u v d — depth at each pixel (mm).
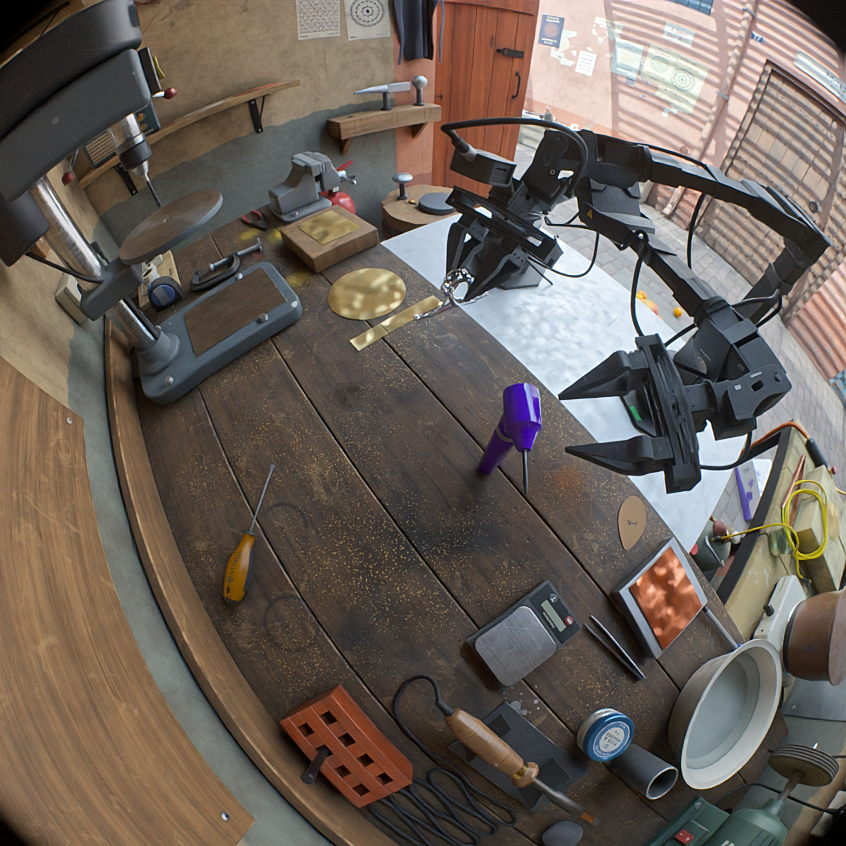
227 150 709
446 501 402
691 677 280
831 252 1065
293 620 338
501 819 221
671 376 244
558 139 235
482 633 324
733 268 2204
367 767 231
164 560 317
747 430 197
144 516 327
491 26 740
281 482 409
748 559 420
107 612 183
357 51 615
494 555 375
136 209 649
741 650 236
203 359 454
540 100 2544
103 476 306
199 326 483
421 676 300
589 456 269
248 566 342
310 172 592
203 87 472
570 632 320
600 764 247
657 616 311
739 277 2146
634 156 222
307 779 179
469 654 326
